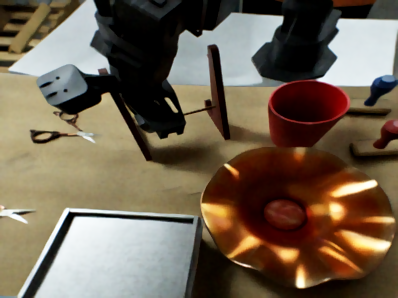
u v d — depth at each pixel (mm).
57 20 2192
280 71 739
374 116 502
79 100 306
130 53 281
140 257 310
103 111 546
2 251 394
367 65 741
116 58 288
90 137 508
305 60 711
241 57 797
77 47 853
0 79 608
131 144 494
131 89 329
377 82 448
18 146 501
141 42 300
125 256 311
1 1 2333
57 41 872
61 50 846
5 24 2140
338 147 467
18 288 365
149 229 328
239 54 805
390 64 737
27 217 421
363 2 1490
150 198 428
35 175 464
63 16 2263
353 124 494
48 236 402
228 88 569
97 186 446
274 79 734
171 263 304
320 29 673
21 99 571
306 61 715
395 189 418
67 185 450
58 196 439
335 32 816
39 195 442
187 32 878
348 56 767
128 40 308
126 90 328
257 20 893
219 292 347
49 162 478
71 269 307
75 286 297
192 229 315
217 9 283
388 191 416
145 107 364
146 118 339
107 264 308
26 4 2304
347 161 450
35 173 466
